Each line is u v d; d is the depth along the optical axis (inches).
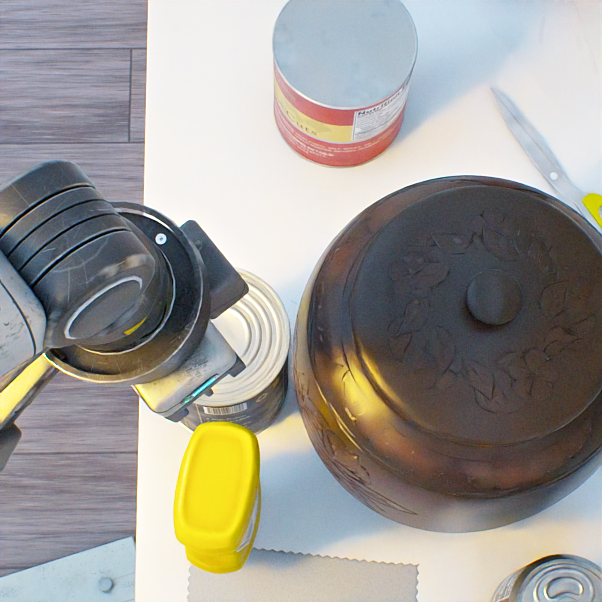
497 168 36.54
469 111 37.03
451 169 36.51
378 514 33.71
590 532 33.65
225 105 36.98
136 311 17.60
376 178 36.40
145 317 18.05
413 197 27.49
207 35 37.61
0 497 68.97
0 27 76.92
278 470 34.01
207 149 36.58
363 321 25.59
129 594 67.12
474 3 38.02
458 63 37.46
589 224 27.72
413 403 25.12
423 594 33.14
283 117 35.33
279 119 35.96
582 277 25.81
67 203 16.17
